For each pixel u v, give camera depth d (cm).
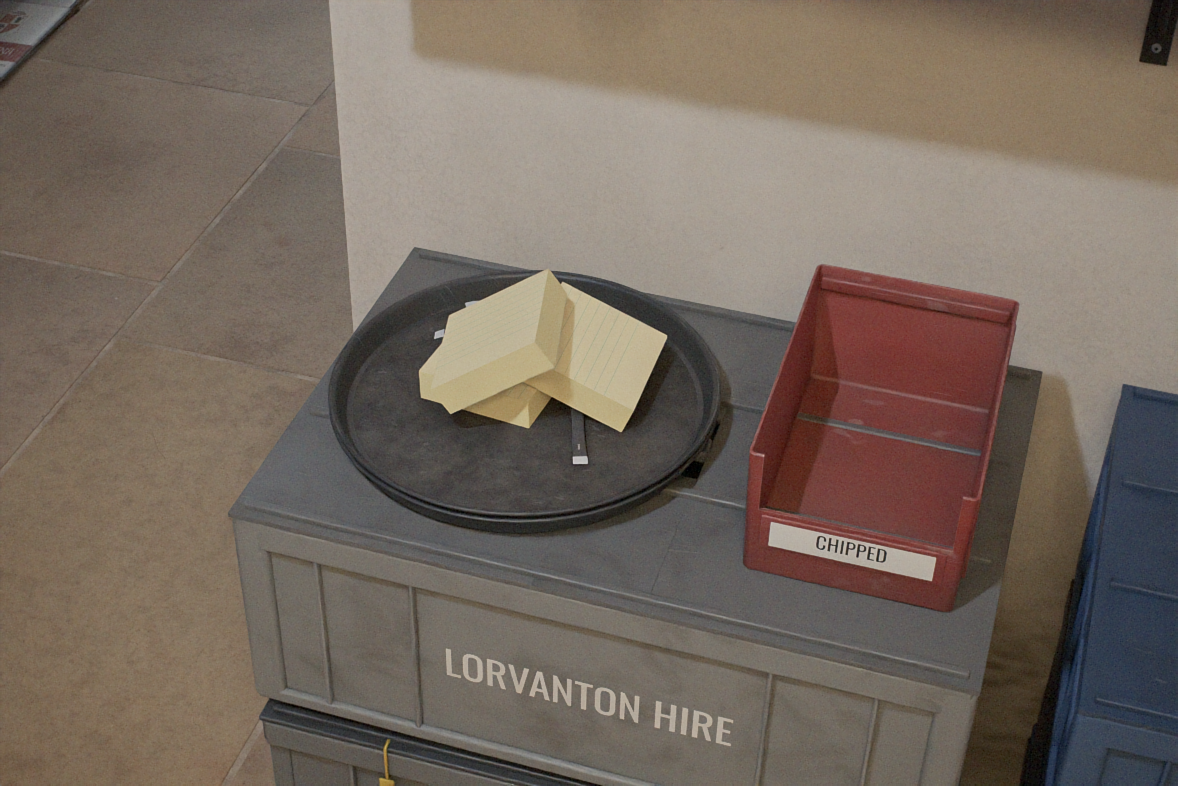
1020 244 158.1
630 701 144.2
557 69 161.4
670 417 151.9
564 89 162.4
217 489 250.7
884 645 134.2
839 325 154.9
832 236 163.3
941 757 136.1
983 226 158.1
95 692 221.1
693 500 146.4
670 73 158.2
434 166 171.8
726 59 155.8
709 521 144.5
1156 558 142.1
